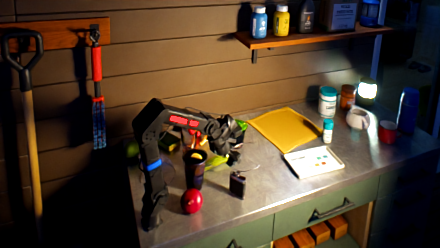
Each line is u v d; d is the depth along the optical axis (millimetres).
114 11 1423
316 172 1387
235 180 1239
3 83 1301
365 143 1627
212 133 1180
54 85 1382
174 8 1534
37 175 1348
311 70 1974
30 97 1275
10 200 1402
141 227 1107
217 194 1263
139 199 1220
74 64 1398
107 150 1538
